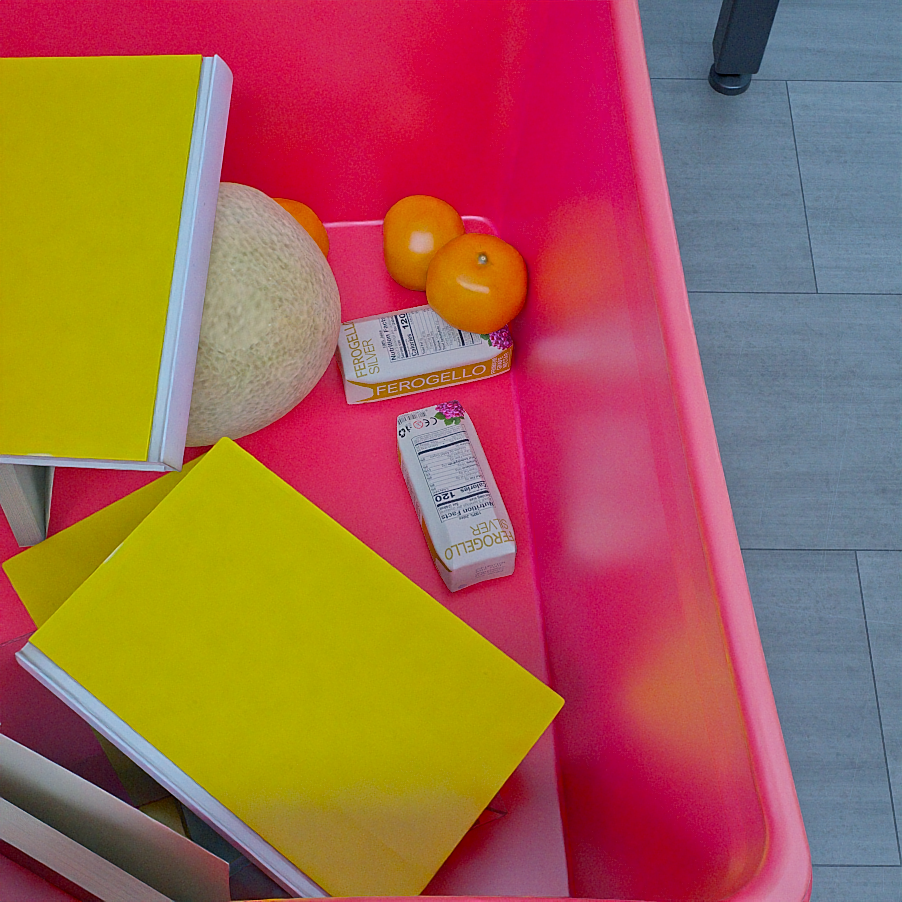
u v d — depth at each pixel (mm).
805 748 775
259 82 820
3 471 739
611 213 625
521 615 804
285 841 632
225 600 673
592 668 683
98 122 726
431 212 866
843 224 943
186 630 665
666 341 546
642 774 599
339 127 857
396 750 653
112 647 659
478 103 853
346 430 858
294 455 850
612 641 642
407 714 660
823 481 852
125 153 719
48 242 716
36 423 695
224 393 749
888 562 828
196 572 676
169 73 724
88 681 651
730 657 486
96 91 730
